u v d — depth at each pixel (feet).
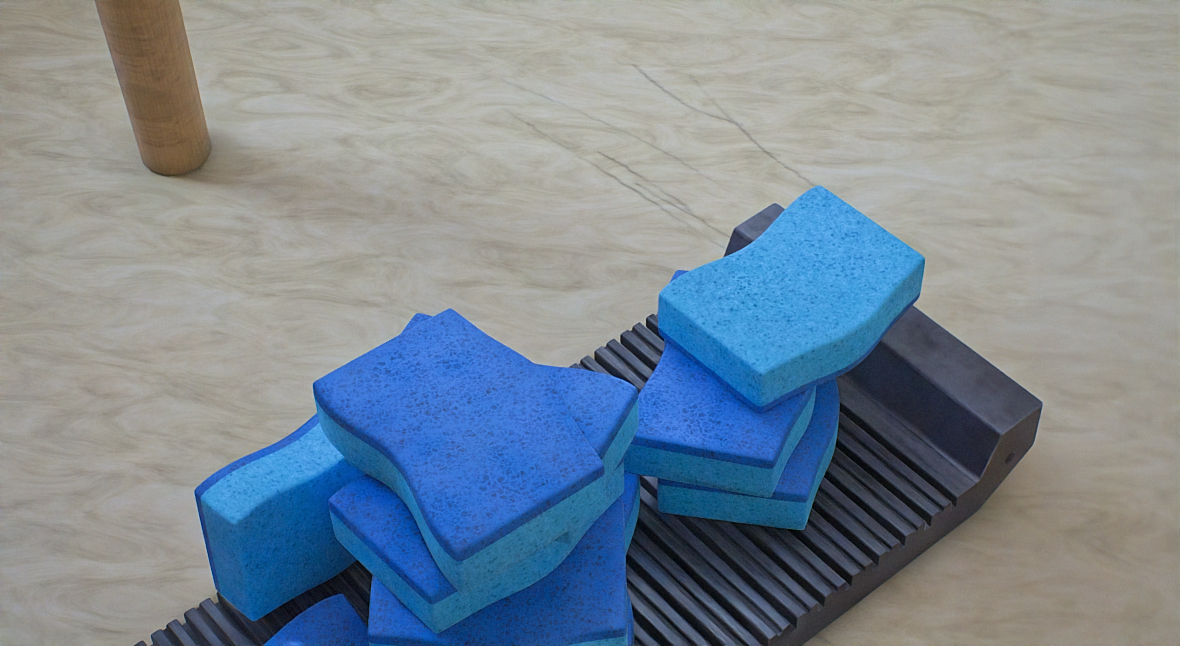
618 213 3.246
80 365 3.046
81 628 2.709
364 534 2.380
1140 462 2.855
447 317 2.383
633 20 3.596
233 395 2.994
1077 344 3.016
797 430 2.641
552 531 2.233
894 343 2.815
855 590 2.666
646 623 2.596
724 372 2.609
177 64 3.187
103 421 2.966
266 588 2.536
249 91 3.489
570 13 3.616
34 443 2.941
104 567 2.779
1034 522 2.785
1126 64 3.467
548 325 3.076
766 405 2.592
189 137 3.296
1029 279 3.114
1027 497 2.816
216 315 3.112
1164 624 2.663
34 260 3.209
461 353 2.341
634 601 2.614
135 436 2.944
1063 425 2.906
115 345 3.073
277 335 3.078
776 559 2.668
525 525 2.188
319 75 3.514
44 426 2.963
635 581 2.636
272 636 2.601
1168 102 3.394
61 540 2.814
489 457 2.228
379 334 3.073
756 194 3.268
